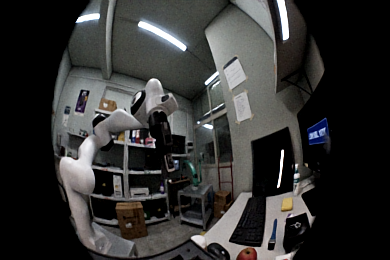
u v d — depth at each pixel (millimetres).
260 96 546
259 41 497
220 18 935
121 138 1376
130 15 696
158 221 1354
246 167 598
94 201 654
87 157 170
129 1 458
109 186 903
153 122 251
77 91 615
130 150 1661
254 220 213
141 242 677
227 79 832
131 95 1904
